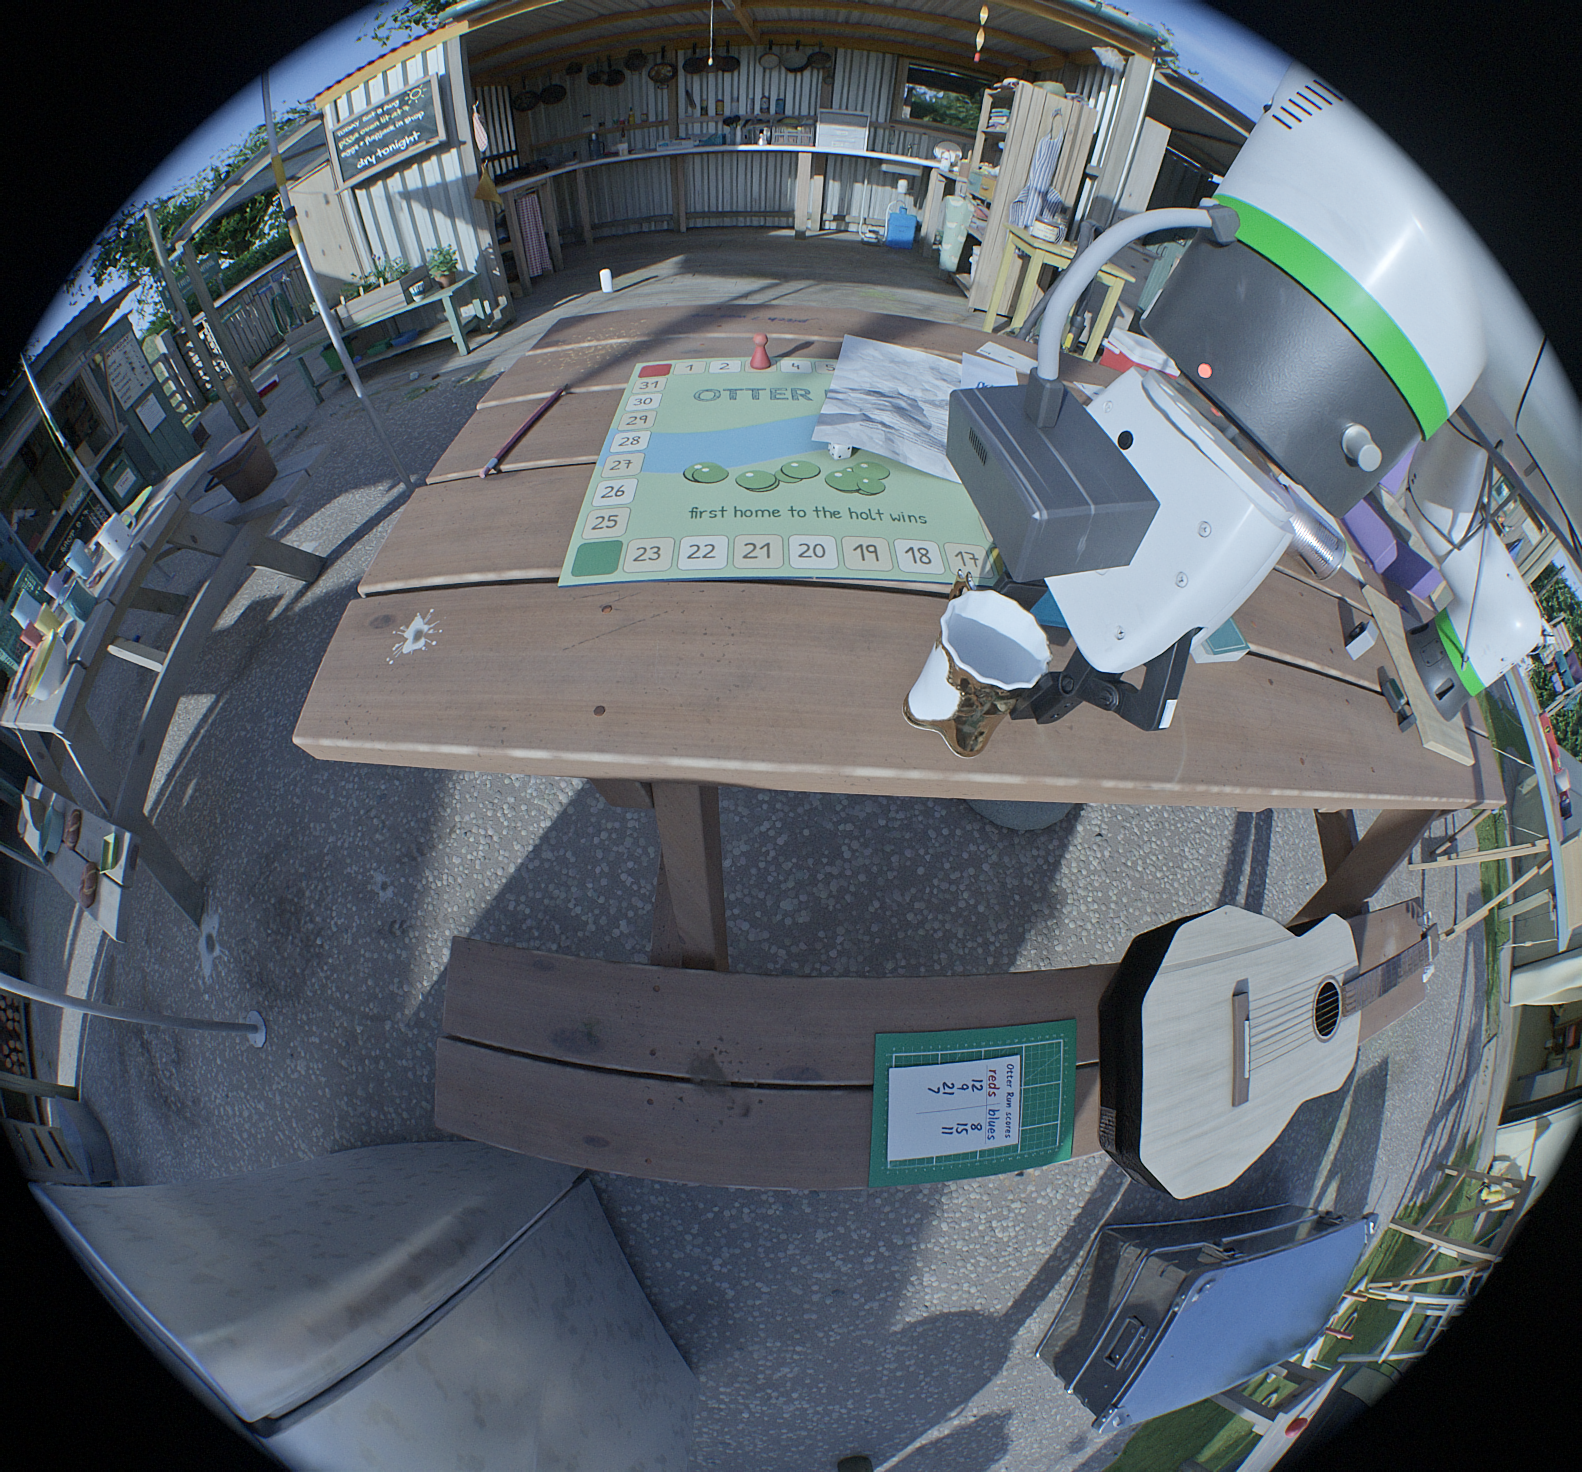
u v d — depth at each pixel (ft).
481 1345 0.807
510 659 1.052
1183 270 0.268
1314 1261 1.082
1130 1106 1.357
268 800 3.272
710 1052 1.627
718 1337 2.028
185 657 2.524
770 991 1.720
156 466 4.707
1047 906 3.285
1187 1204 2.315
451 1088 1.483
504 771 1.056
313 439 5.698
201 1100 2.039
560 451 1.354
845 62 4.717
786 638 1.092
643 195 8.917
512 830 3.343
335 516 4.710
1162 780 1.003
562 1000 1.663
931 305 7.439
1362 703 1.168
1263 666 1.169
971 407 0.462
